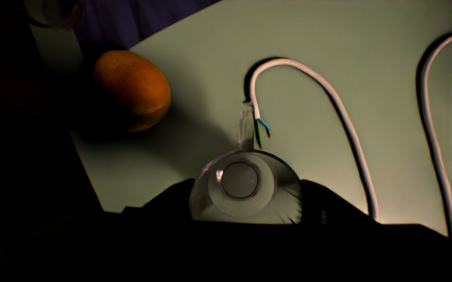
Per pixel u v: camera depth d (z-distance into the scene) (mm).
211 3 185
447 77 176
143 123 155
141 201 196
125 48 191
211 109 189
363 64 180
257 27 184
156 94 140
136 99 134
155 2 188
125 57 139
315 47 182
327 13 180
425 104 173
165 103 157
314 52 183
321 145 185
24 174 1002
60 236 348
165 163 193
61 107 197
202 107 190
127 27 190
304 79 184
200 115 190
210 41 187
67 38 194
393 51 178
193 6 186
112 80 132
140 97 134
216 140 190
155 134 193
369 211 185
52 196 996
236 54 186
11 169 886
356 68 181
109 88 133
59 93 197
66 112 197
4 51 456
